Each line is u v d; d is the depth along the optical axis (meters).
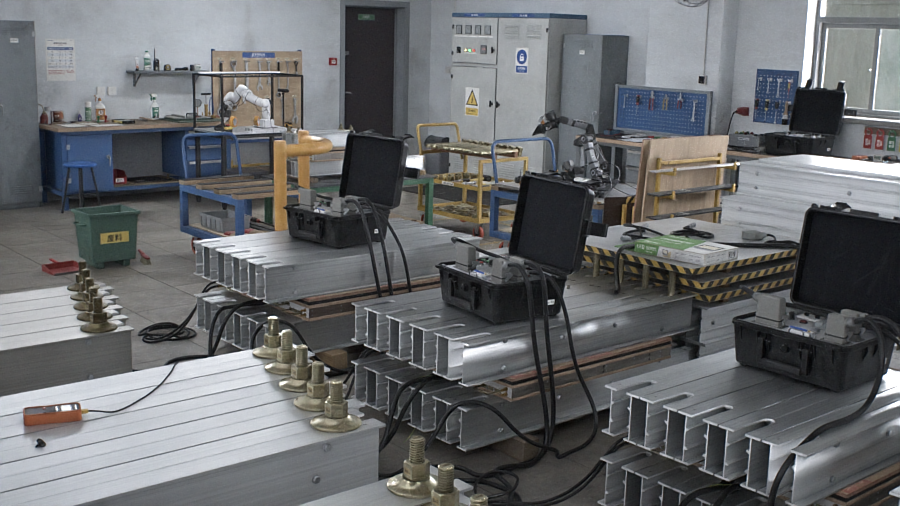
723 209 6.492
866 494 3.479
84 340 4.055
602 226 4.745
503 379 4.503
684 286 5.417
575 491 4.001
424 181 9.047
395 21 13.485
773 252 5.556
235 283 5.673
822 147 9.212
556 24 11.328
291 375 3.227
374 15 13.284
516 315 4.635
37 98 10.225
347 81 13.198
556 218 4.926
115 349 4.144
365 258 5.789
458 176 9.827
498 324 4.614
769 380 3.946
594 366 4.787
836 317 3.819
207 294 6.043
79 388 3.151
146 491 2.531
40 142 10.603
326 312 5.608
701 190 7.437
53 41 10.601
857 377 3.853
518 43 11.645
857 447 3.514
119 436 2.793
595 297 5.137
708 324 5.378
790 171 6.321
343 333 5.779
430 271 6.106
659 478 3.824
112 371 4.151
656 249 5.357
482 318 4.704
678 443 3.704
